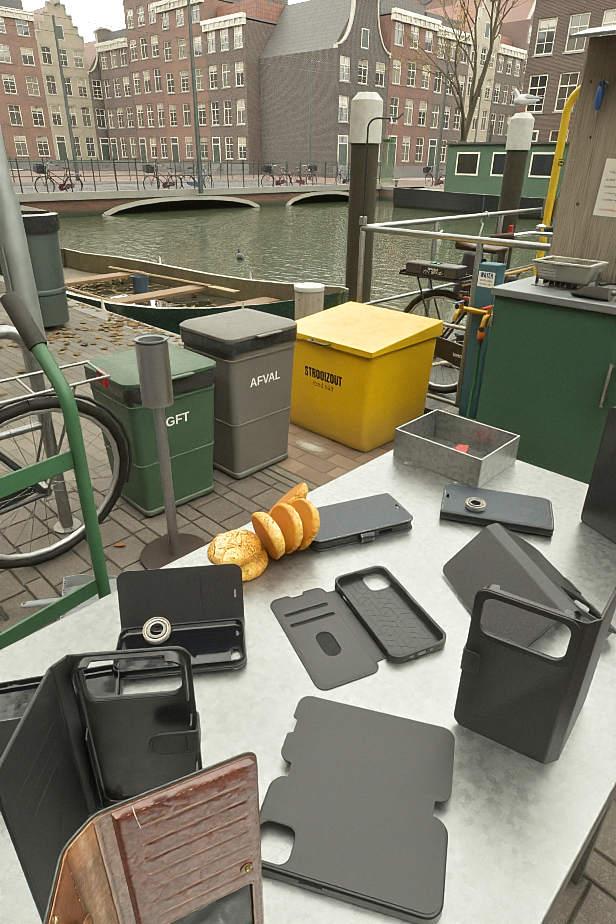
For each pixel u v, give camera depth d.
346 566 0.792
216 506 2.552
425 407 3.446
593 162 2.381
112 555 2.229
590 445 2.310
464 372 3.040
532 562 0.696
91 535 1.093
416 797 0.493
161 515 2.483
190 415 2.394
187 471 2.500
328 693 0.603
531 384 2.400
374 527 0.845
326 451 3.046
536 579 0.673
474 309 2.855
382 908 0.424
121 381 2.158
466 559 0.760
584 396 2.265
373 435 3.019
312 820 0.475
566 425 2.352
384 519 0.864
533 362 2.363
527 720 0.525
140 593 0.675
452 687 0.612
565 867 0.457
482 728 0.557
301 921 0.422
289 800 0.489
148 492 2.400
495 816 0.492
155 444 2.327
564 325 2.231
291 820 0.475
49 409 1.899
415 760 0.523
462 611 0.715
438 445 1.010
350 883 0.434
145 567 2.146
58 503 2.319
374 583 0.761
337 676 0.620
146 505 2.432
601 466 0.846
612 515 0.842
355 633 0.678
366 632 0.680
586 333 2.185
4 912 0.425
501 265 2.756
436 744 0.538
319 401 3.125
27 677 0.616
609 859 1.281
